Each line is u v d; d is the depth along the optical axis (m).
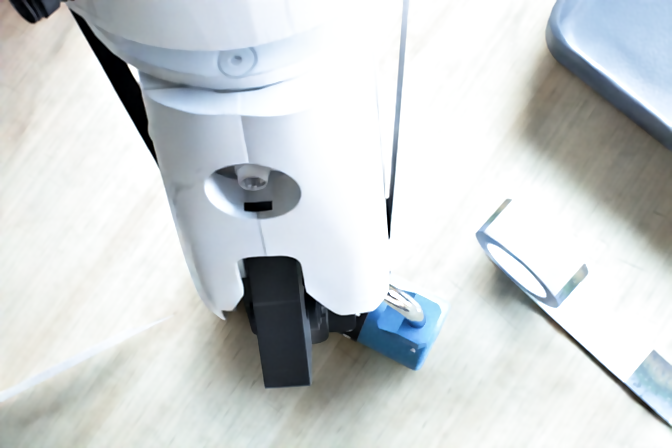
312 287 0.380
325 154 0.334
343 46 0.327
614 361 0.517
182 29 0.295
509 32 0.542
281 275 0.381
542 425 0.515
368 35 0.349
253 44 0.301
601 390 0.516
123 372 0.521
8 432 0.518
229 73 0.322
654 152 0.532
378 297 0.394
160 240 0.530
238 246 0.362
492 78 0.538
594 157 0.532
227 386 0.519
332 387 0.519
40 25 0.546
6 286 0.528
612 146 0.533
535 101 0.536
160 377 0.520
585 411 0.515
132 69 0.542
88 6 0.301
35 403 0.519
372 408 0.517
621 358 0.517
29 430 0.518
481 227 0.504
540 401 0.516
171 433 0.517
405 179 0.532
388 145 0.534
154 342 0.523
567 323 0.520
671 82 0.533
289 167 0.335
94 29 0.332
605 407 0.515
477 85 0.538
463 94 0.537
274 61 0.323
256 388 0.519
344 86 0.325
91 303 0.526
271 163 0.334
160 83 0.328
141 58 0.325
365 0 0.328
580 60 0.517
